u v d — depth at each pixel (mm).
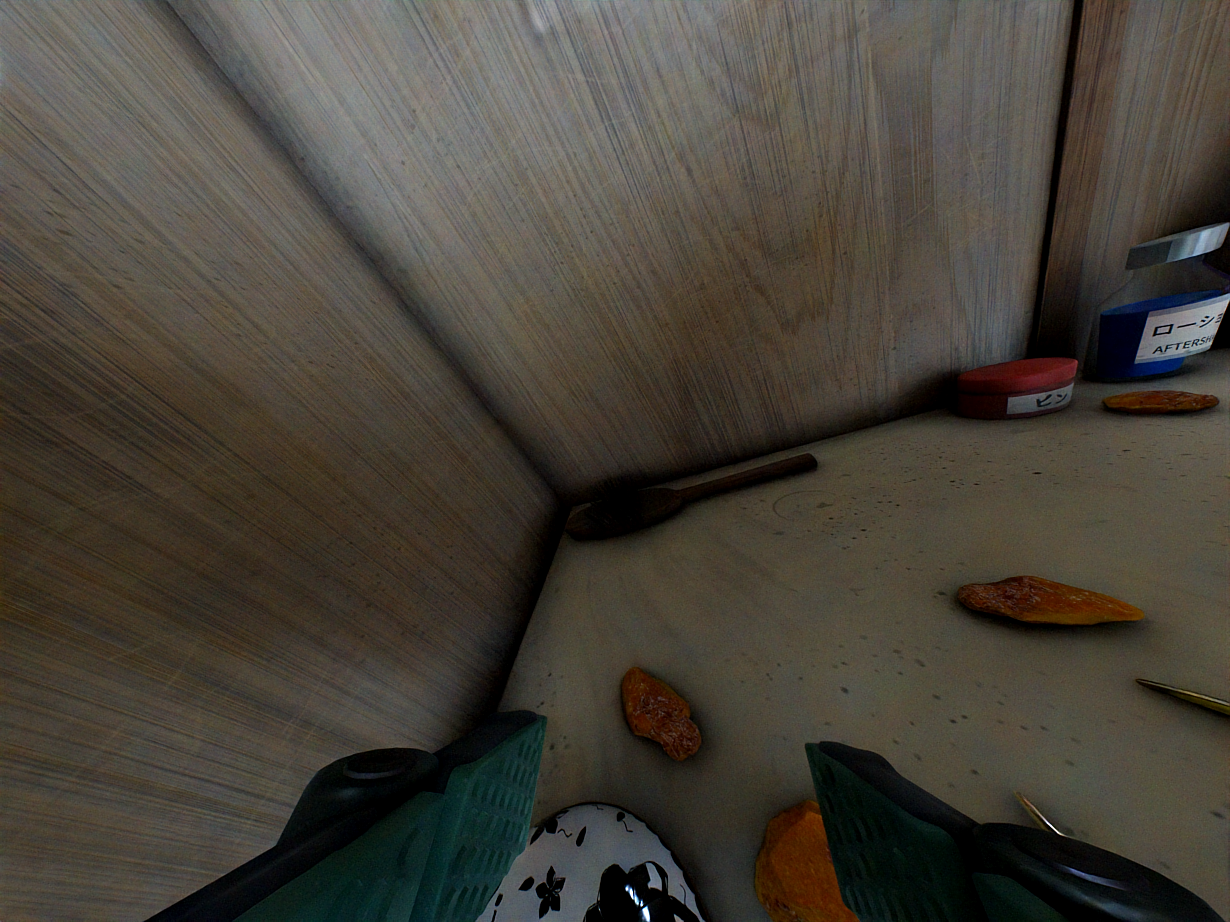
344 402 154
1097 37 165
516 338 257
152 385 96
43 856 56
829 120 186
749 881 75
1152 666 86
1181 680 82
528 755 61
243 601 92
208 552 90
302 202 193
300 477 121
